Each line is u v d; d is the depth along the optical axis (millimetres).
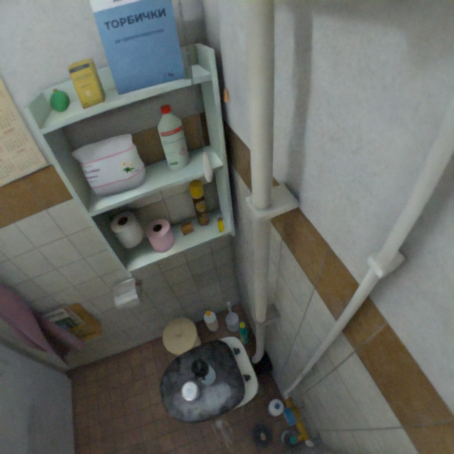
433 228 202
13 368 1034
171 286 1384
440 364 221
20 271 885
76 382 1504
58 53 534
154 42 528
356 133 267
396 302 277
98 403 1410
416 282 238
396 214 245
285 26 317
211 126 803
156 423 1332
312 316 564
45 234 842
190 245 1015
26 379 1094
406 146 208
